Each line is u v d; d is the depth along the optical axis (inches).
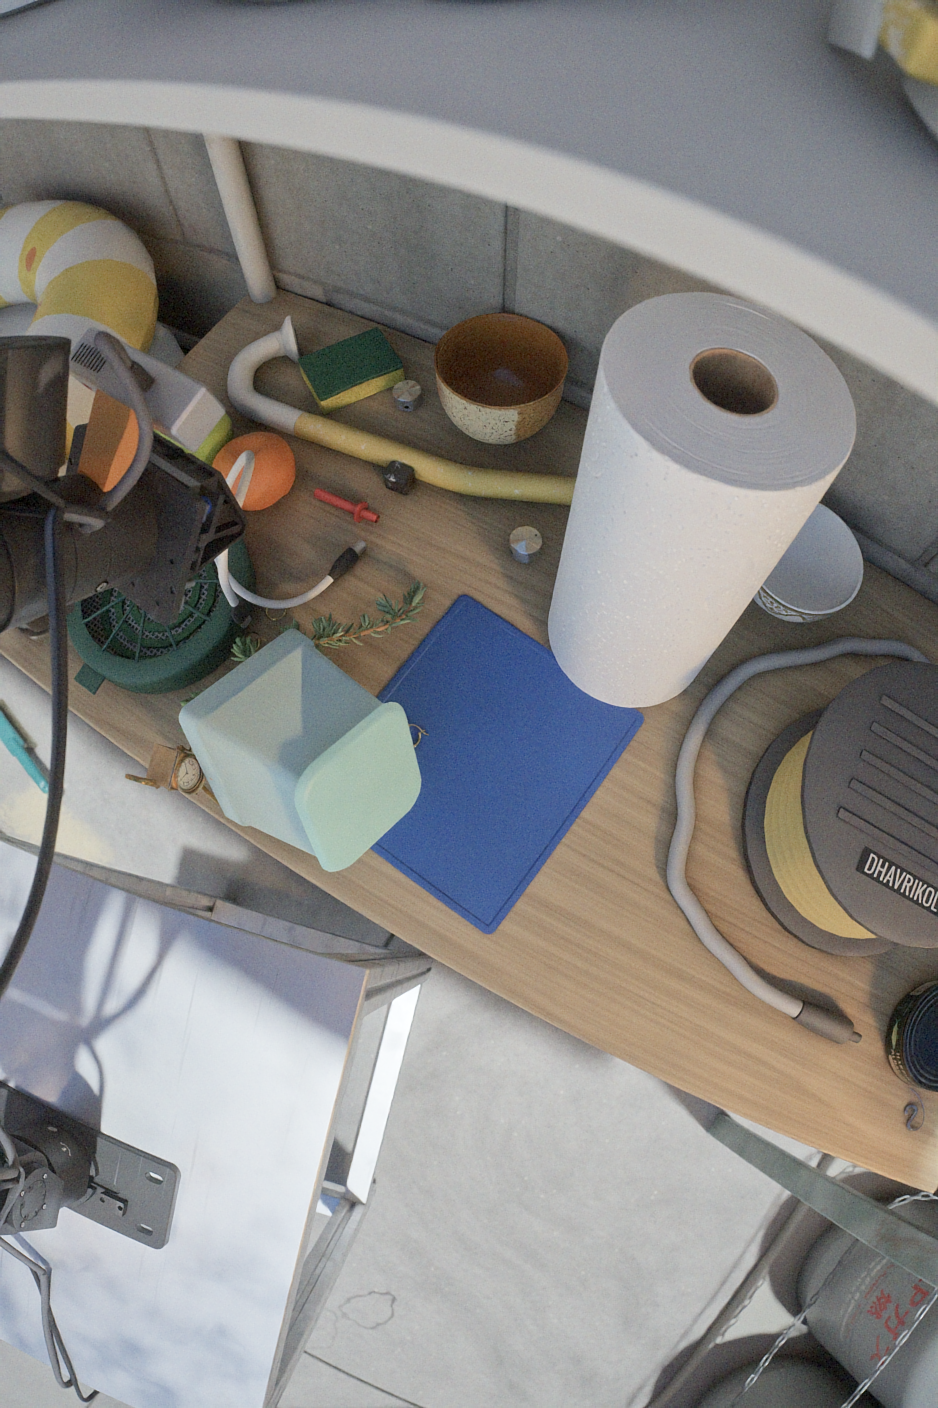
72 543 12.20
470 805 21.21
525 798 21.27
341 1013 19.28
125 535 13.35
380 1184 43.60
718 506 12.30
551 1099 45.66
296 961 19.72
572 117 4.67
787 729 21.42
